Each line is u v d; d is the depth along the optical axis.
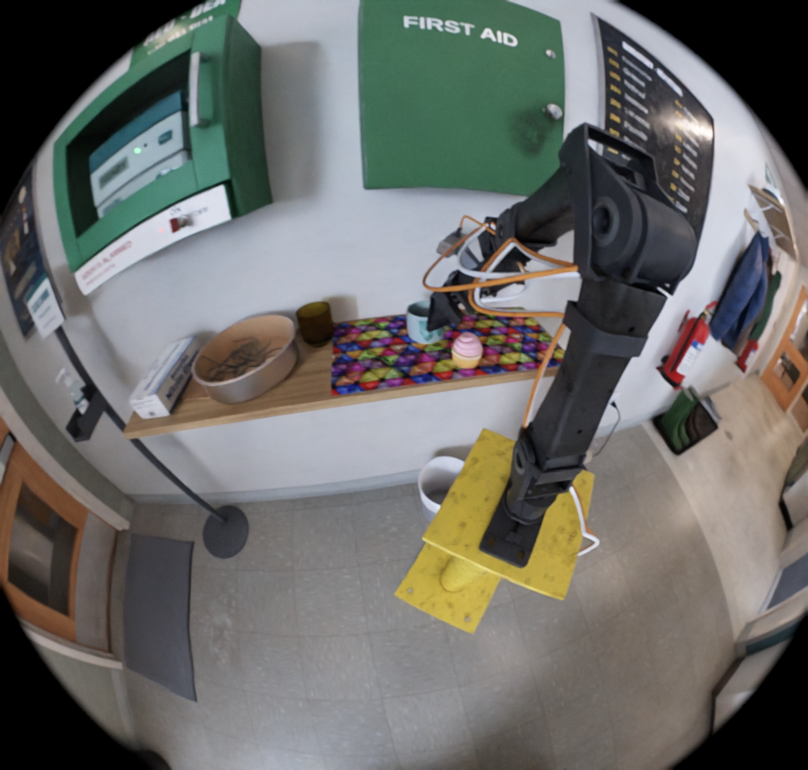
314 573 1.009
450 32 0.134
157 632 0.614
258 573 0.978
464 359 0.513
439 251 0.410
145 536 0.969
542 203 0.211
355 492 1.296
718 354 1.219
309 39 0.154
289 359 0.509
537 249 0.335
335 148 0.372
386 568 1.040
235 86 0.147
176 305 0.507
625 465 1.323
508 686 0.639
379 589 0.975
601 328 0.169
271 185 0.395
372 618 0.885
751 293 0.527
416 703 0.618
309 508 1.228
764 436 1.254
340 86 0.268
